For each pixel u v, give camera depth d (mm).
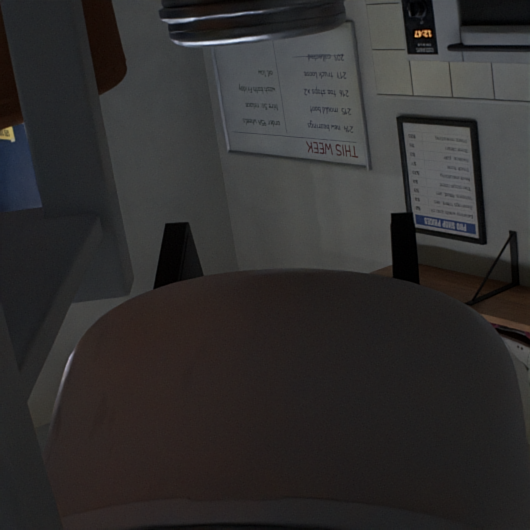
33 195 4496
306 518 104
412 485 122
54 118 55
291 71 3264
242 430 127
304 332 139
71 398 148
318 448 125
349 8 2958
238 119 3589
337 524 104
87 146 56
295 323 140
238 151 3649
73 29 53
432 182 2918
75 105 55
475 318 152
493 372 144
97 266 58
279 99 3363
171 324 145
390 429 128
